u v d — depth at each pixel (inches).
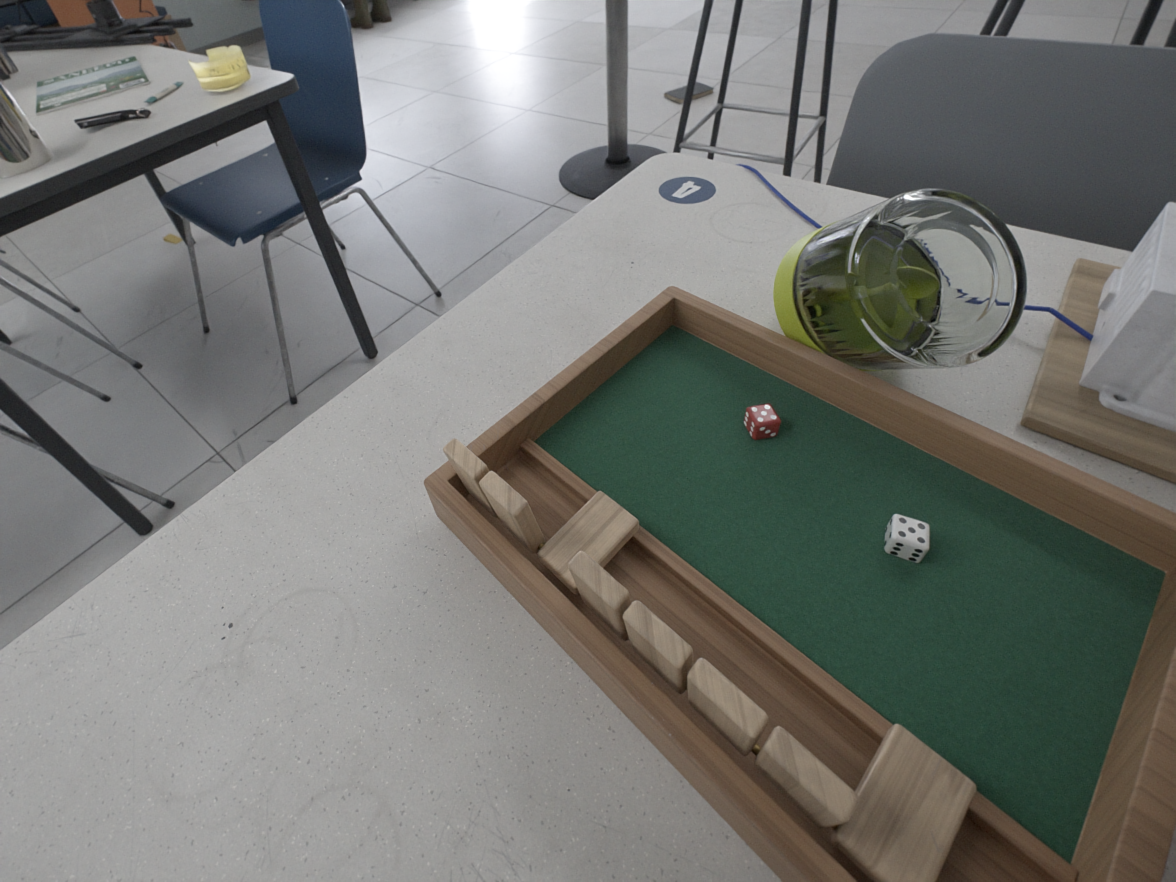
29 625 44.13
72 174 34.62
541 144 96.84
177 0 158.81
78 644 12.60
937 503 12.17
